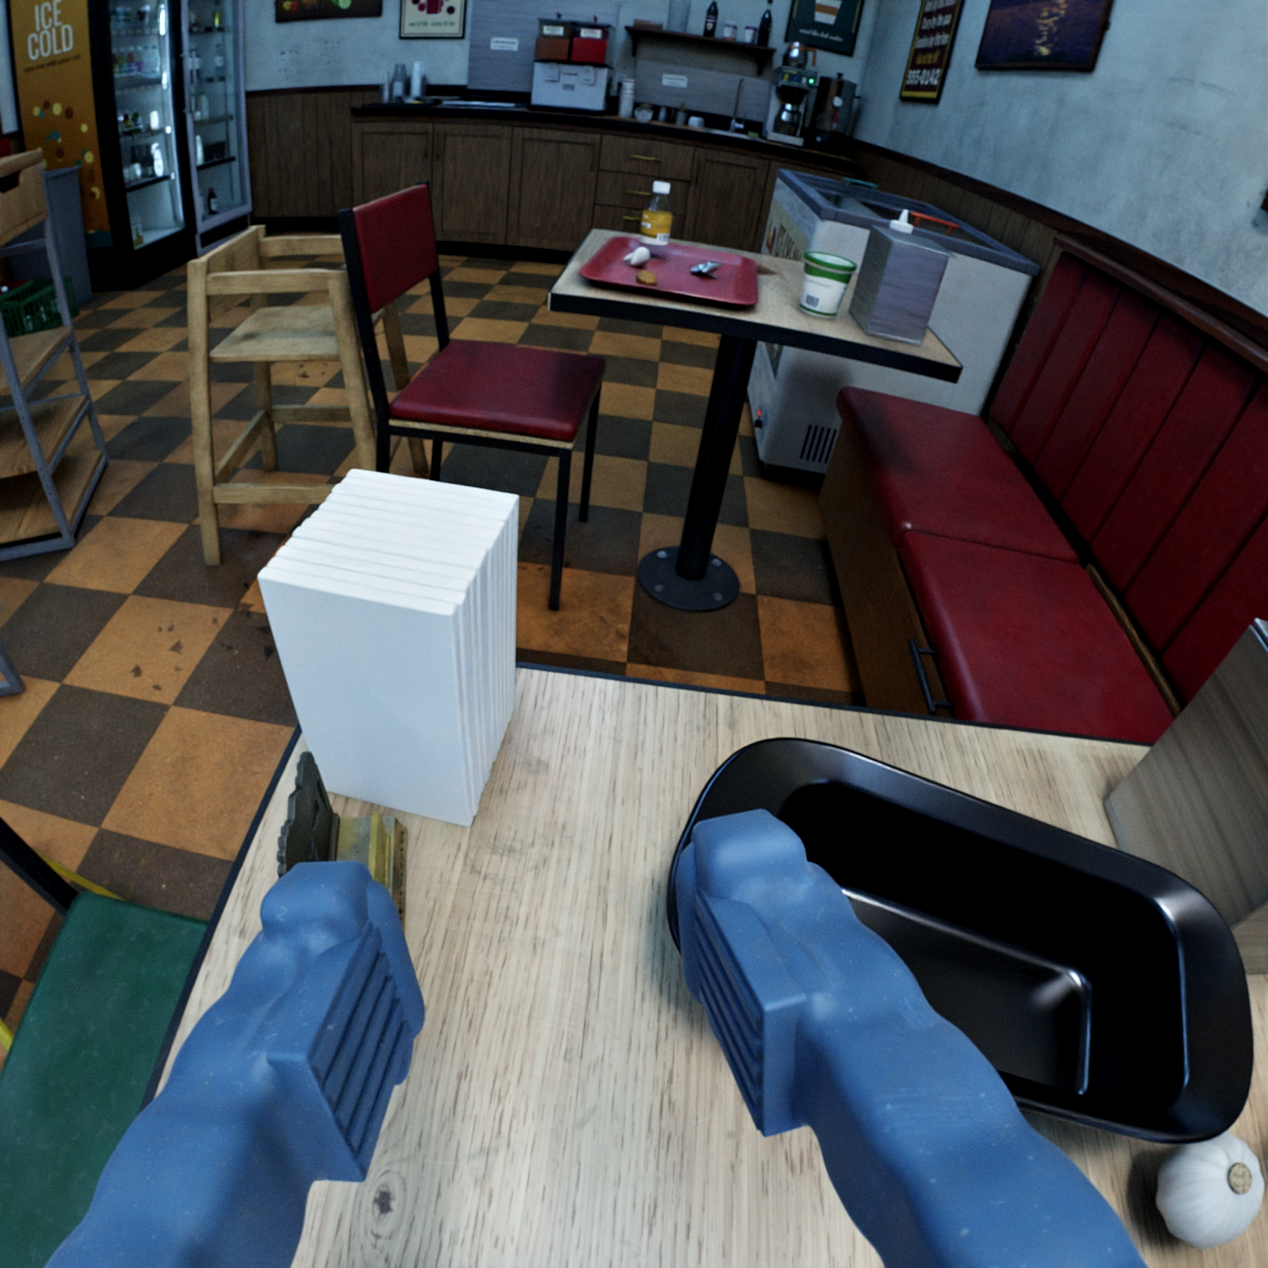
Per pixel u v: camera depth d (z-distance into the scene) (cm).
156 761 118.1
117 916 54.0
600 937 32.9
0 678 124.1
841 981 8.1
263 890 31.6
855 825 34.4
